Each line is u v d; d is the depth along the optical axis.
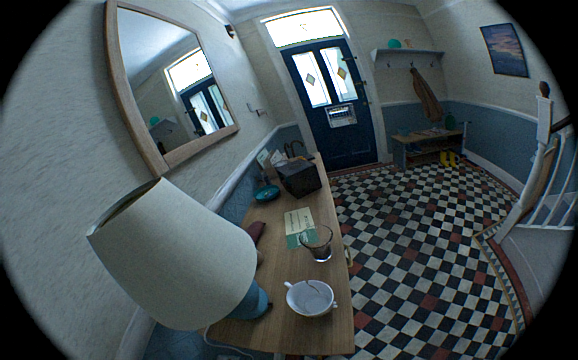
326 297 0.285
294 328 0.236
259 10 1.100
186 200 0.187
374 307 0.670
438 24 0.604
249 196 0.858
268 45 1.453
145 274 0.104
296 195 0.689
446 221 0.960
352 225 1.396
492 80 0.485
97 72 0.152
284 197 0.750
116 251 0.094
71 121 0.127
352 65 1.553
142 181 0.314
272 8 1.085
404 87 1.537
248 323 0.265
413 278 0.725
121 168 0.260
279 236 0.532
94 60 0.125
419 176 1.627
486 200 0.831
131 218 0.111
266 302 0.303
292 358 0.480
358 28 1.168
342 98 1.850
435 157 1.772
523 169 0.454
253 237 0.521
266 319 0.270
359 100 1.815
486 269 0.408
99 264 0.148
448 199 1.135
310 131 2.145
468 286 0.421
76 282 0.080
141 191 0.201
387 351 0.351
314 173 0.684
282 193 0.788
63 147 0.117
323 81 1.753
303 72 1.712
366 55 1.394
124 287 0.097
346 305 0.257
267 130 1.540
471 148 1.332
